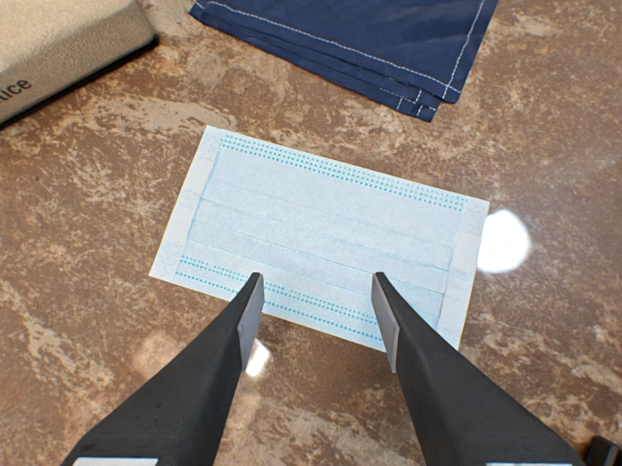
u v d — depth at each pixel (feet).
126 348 0.561
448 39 0.630
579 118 0.604
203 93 0.645
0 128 0.641
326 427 0.525
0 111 0.601
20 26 0.534
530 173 0.589
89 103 0.651
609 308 0.541
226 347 0.256
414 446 0.515
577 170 0.586
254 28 0.651
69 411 0.545
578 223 0.569
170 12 0.683
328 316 0.555
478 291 0.555
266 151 0.615
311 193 0.596
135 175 0.619
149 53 0.667
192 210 0.590
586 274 0.553
